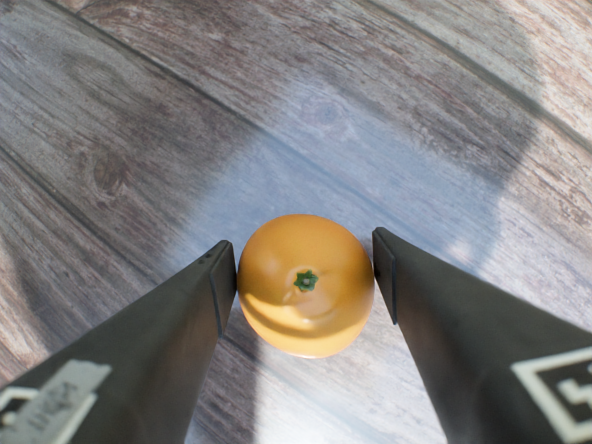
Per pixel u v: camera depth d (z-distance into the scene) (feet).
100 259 0.618
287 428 0.574
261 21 0.637
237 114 0.624
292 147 0.613
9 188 0.644
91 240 0.622
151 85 0.640
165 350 0.261
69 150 0.640
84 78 0.652
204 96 0.631
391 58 0.615
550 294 0.564
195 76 0.635
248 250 0.475
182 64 0.639
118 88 0.644
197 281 0.368
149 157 0.628
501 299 0.264
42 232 0.631
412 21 0.619
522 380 0.176
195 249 0.609
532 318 0.230
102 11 0.664
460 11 0.615
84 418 0.175
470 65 0.606
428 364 0.287
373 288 0.482
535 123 0.590
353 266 0.452
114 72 0.648
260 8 0.639
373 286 0.482
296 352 0.463
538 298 0.565
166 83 0.638
